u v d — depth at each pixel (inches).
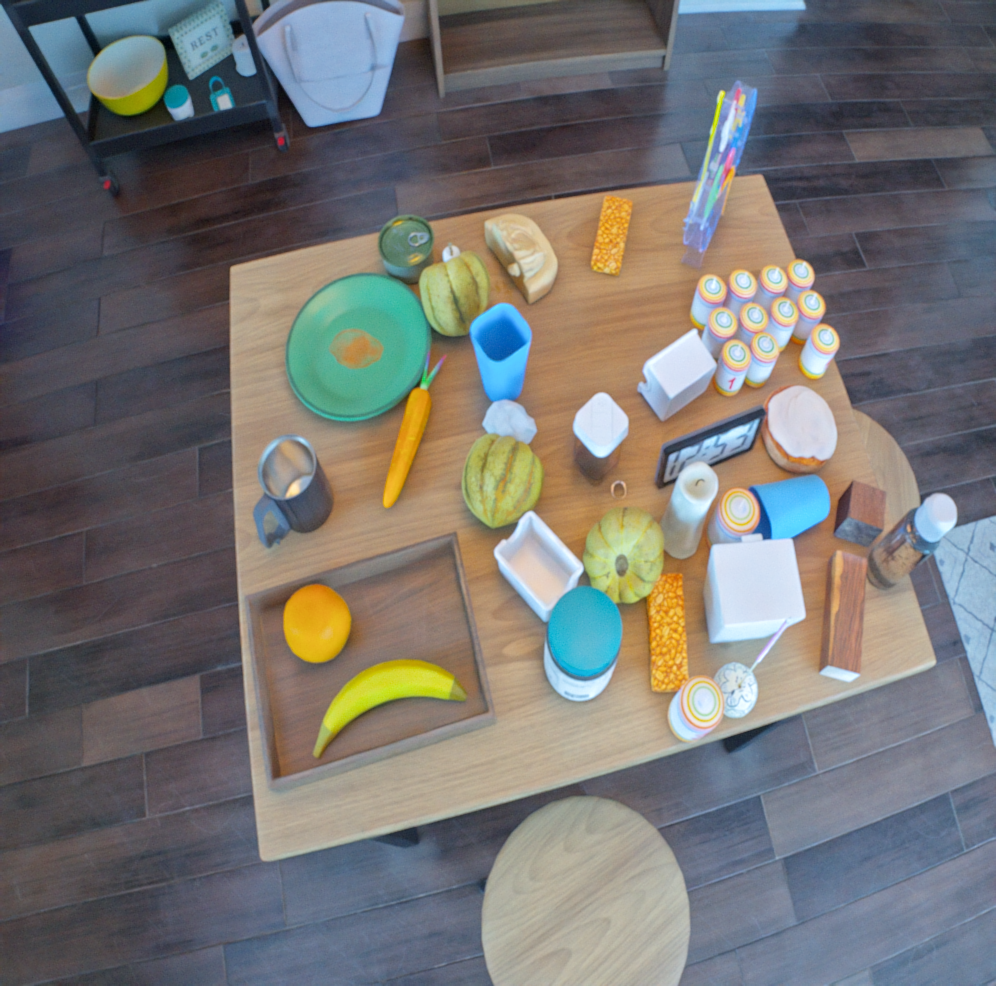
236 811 56.02
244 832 55.58
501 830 57.62
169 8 72.91
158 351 68.61
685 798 59.64
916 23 96.80
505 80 83.64
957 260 81.59
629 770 59.99
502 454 30.42
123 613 60.09
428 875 56.02
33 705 56.74
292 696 29.96
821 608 33.46
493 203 77.58
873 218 82.22
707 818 59.26
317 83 74.75
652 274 38.67
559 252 38.62
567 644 27.24
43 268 70.85
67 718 56.75
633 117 83.80
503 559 30.75
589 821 41.06
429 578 32.12
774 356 34.93
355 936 54.02
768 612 28.96
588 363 36.51
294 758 29.18
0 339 67.68
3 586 59.68
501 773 29.97
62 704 57.06
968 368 76.47
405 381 34.52
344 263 37.34
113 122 71.13
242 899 53.95
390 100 81.78
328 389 34.63
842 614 32.15
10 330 68.11
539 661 31.58
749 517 31.30
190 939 52.54
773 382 37.15
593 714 31.07
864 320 76.99
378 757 28.94
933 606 66.98
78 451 64.49
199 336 69.50
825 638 32.44
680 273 38.87
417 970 53.69
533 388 35.79
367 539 32.63
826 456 34.75
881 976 56.16
